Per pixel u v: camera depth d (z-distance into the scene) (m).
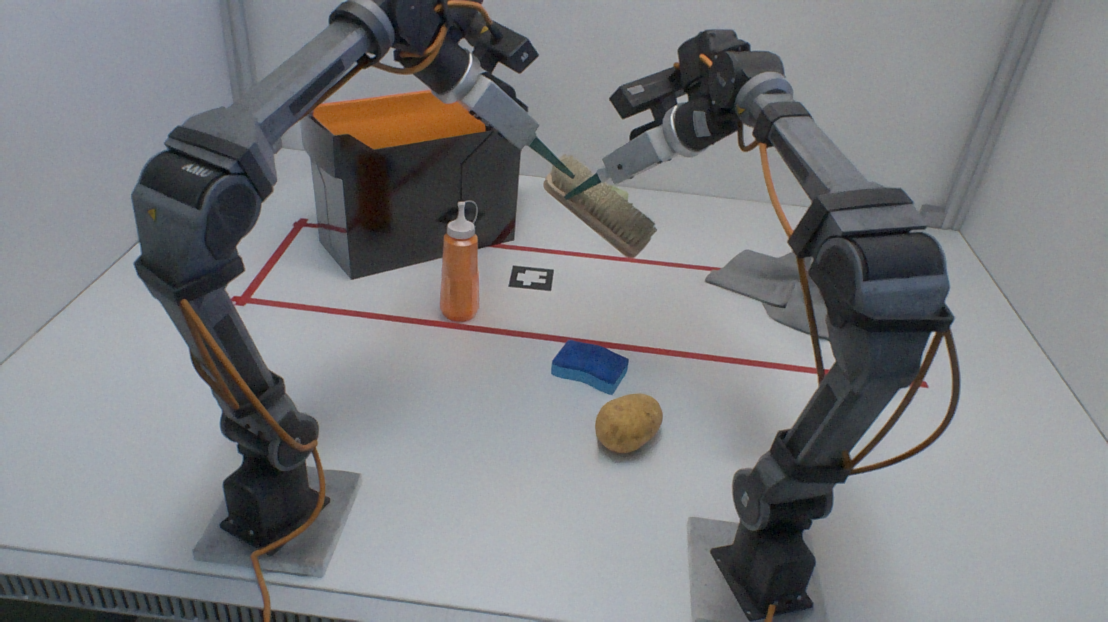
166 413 1.074
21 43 1.100
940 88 1.608
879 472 1.082
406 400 1.132
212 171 0.657
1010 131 1.560
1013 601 0.921
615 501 1.002
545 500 0.995
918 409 1.202
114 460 0.998
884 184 1.726
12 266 1.133
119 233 1.376
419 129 1.447
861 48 1.582
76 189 1.250
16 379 1.108
